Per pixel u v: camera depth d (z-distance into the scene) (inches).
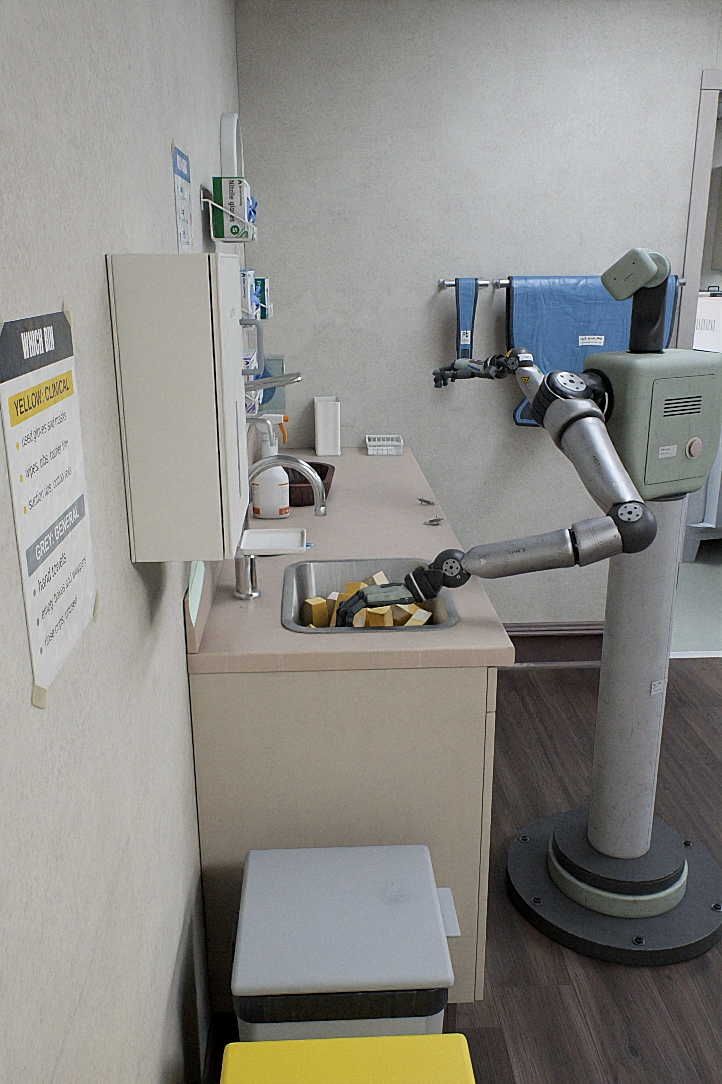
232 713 62.29
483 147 117.70
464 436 128.76
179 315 40.08
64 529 31.84
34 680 28.28
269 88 114.57
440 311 123.54
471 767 64.36
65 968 31.20
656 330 74.51
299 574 78.05
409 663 61.61
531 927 84.59
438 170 118.28
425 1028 51.22
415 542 84.59
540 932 83.95
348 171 117.83
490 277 122.52
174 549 43.23
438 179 118.60
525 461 130.22
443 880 67.04
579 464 68.22
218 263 39.50
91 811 35.12
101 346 38.23
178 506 42.62
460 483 130.75
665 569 77.23
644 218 121.17
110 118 40.79
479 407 127.64
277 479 91.33
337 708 62.53
